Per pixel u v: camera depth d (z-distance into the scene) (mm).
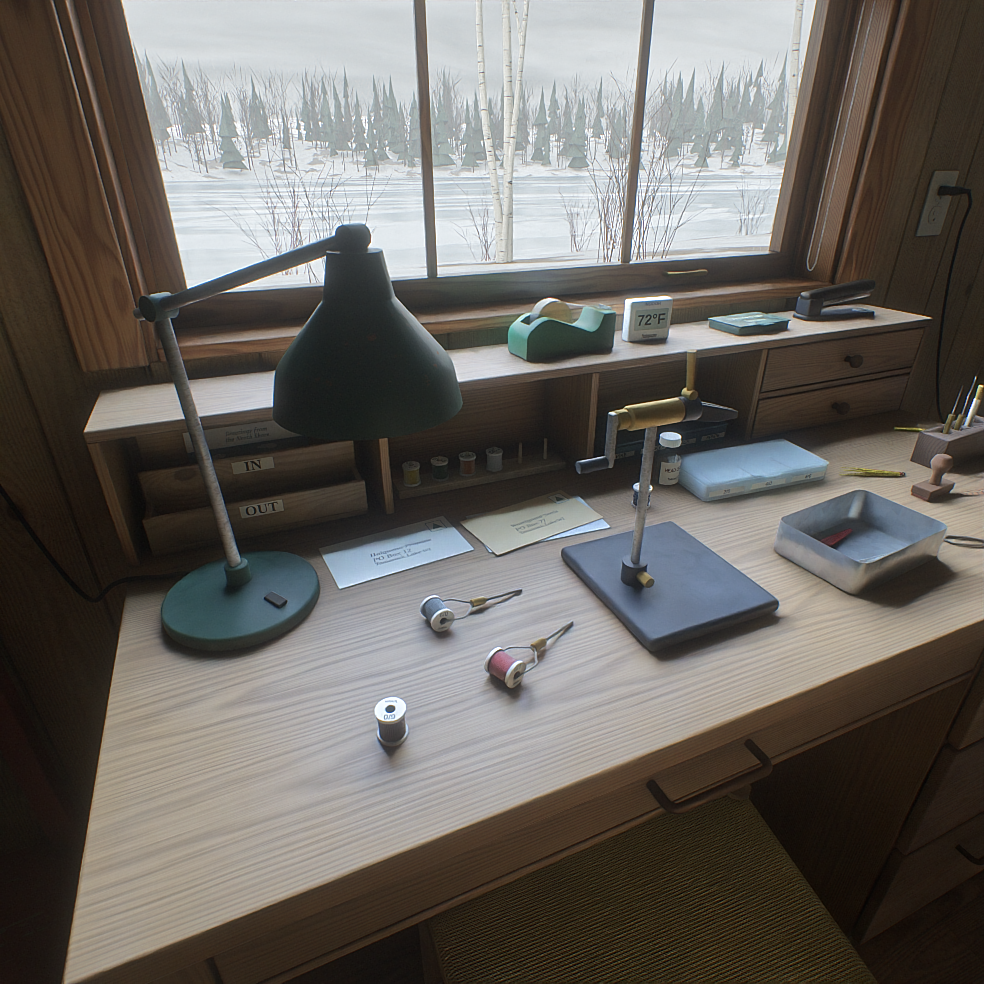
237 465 781
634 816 556
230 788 459
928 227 1210
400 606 648
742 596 630
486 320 924
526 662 573
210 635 584
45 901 905
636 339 938
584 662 573
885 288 1245
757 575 693
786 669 563
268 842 422
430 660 576
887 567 661
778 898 686
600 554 700
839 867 976
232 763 478
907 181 1147
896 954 1029
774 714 533
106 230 694
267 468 798
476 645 594
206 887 395
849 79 1066
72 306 712
